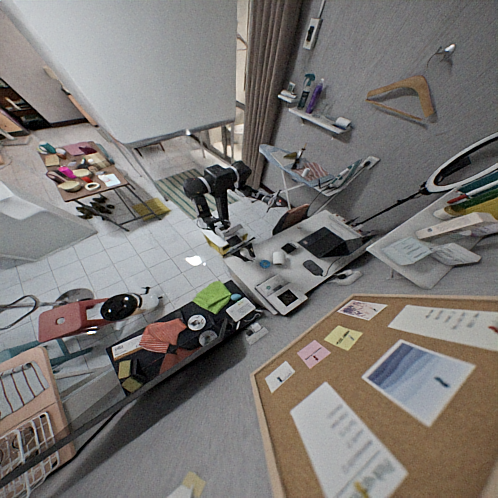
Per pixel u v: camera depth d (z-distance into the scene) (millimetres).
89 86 949
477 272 357
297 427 239
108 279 1574
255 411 330
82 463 518
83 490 391
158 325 907
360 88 935
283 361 427
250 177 2154
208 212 723
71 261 1649
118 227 1892
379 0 711
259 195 867
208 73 1205
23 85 2400
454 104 742
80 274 1586
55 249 1672
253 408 340
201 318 962
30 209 1265
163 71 1065
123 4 789
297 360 398
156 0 828
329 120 1128
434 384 201
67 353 1125
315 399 264
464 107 728
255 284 901
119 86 1015
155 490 285
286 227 1401
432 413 177
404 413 191
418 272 408
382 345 301
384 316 375
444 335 253
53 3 699
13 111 2596
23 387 652
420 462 152
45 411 620
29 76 2360
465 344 226
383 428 189
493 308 252
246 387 422
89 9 753
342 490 160
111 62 918
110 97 1034
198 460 294
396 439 175
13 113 2707
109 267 1637
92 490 373
